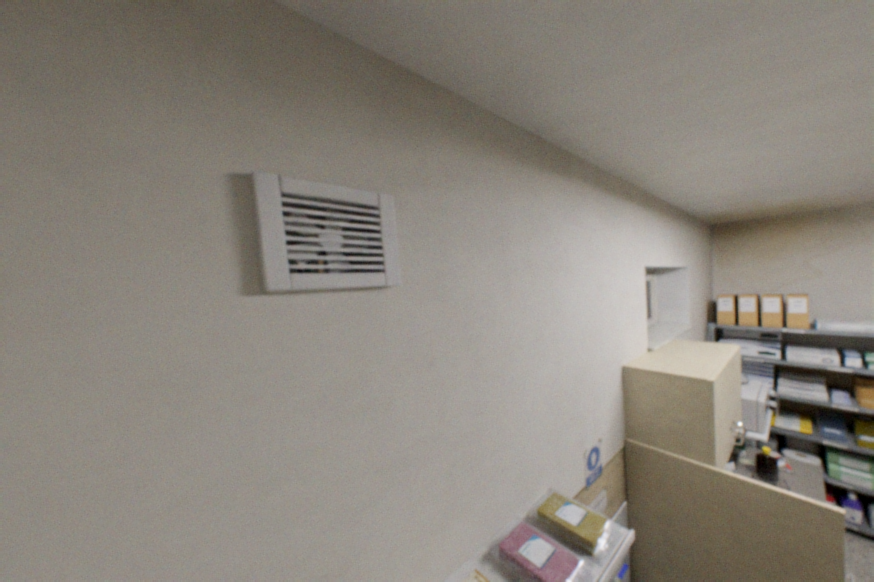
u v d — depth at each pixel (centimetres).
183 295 39.3
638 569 138.5
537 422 92.4
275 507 46.1
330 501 51.5
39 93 32.0
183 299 39.3
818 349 223.9
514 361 85.1
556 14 51.1
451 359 69.7
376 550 57.0
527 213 89.7
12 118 30.8
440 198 67.8
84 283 33.9
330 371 51.6
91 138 34.3
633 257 147.4
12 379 30.7
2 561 30.3
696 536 120.1
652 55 61.6
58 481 32.6
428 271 65.5
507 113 80.4
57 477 32.6
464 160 72.8
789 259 246.1
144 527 36.9
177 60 39.1
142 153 37.0
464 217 72.7
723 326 246.2
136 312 36.5
